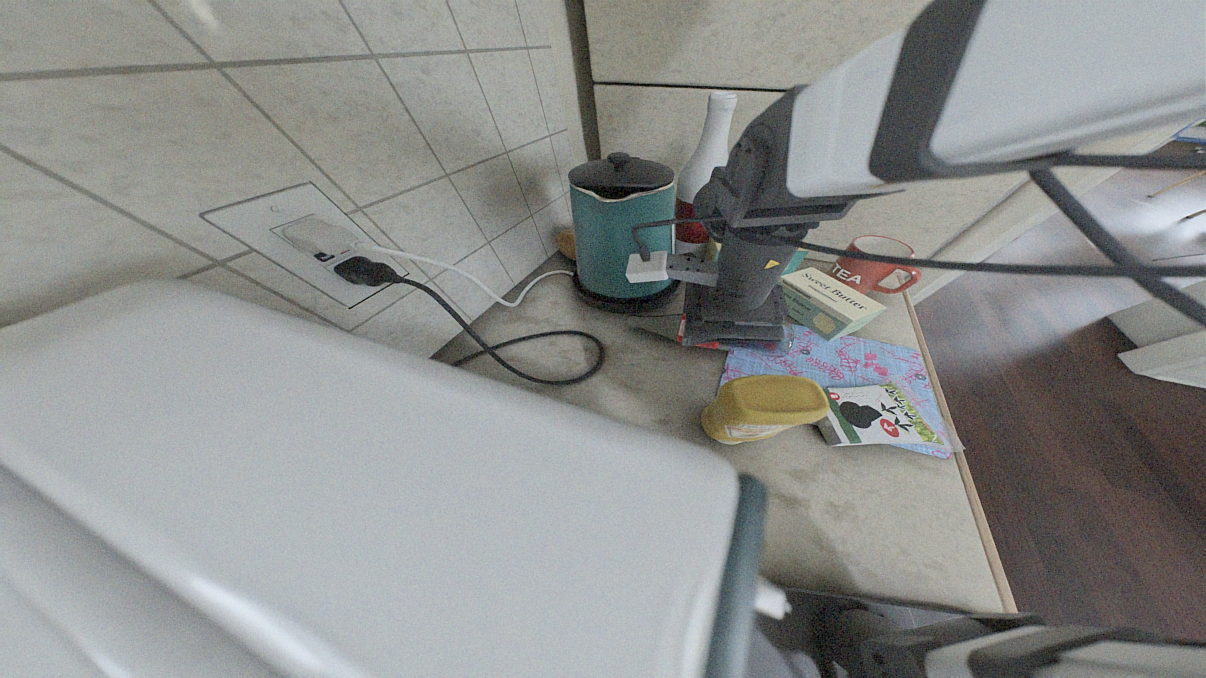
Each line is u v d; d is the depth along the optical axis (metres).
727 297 0.268
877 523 0.254
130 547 0.065
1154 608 0.797
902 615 0.208
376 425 0.084
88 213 0.151
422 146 0.283
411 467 0.076
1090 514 0.953
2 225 0.134
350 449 0.079
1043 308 1.664
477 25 0.289
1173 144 4.116
